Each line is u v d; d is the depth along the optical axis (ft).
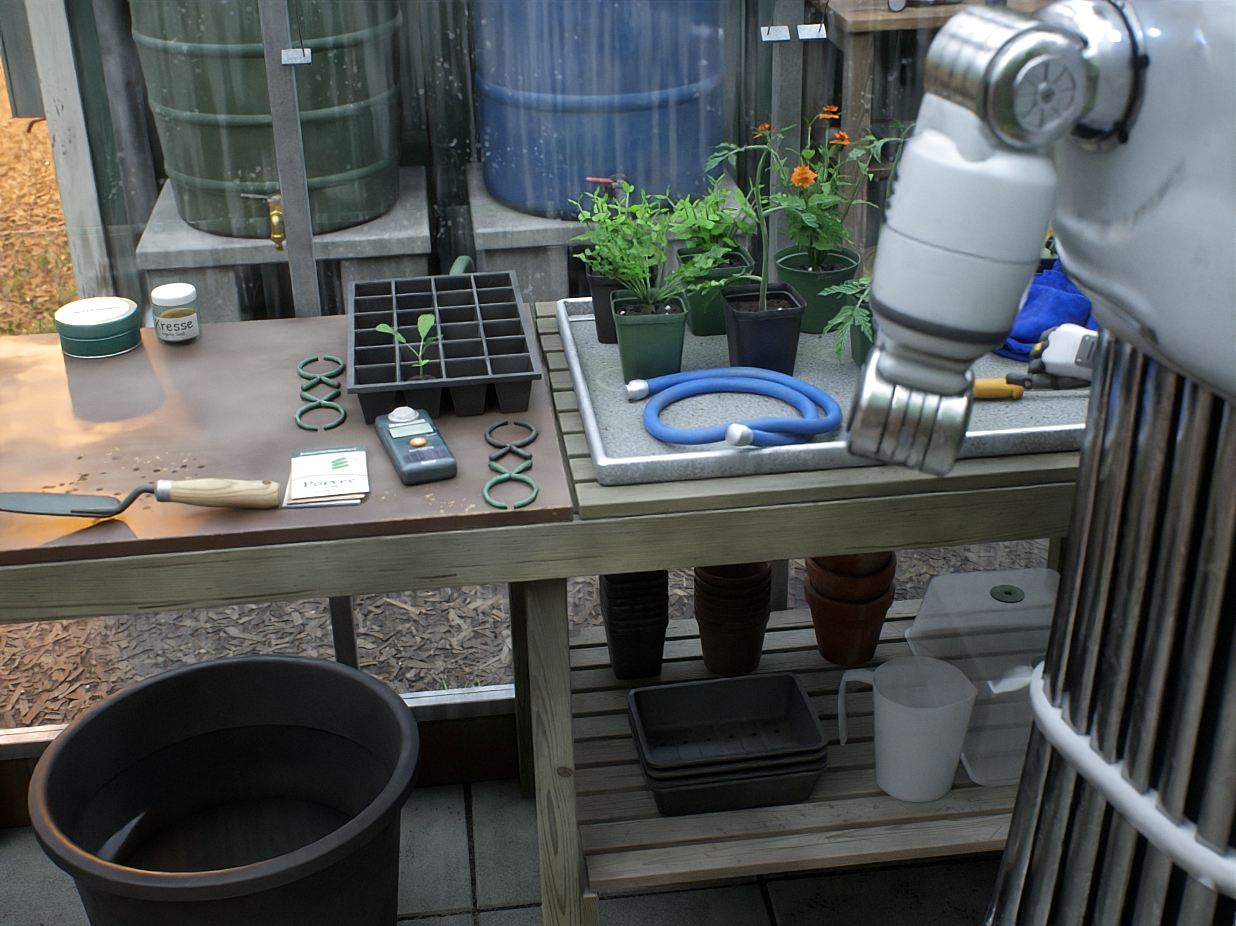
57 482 5.815
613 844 6.606
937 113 4.005
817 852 6.538
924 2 12.312
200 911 6.480
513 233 12.013
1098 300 4.241
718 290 6.530
